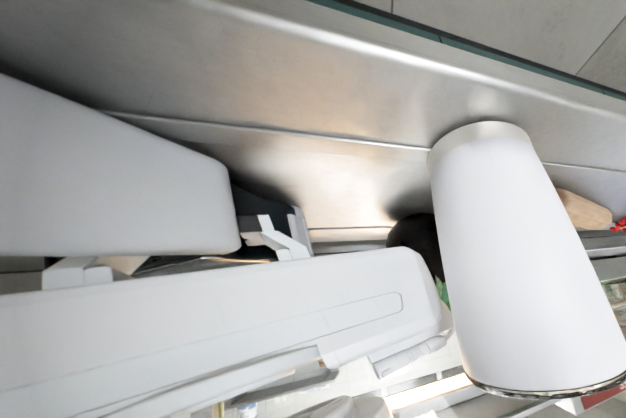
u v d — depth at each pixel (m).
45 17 0.060
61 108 0.073
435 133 0.124
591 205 0.243
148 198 0.084
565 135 0.143
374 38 0.080
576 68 0.789
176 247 0.088
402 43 0.084
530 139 0.142
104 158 0.078
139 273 0.106
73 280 0.078
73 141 0.073
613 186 0.244
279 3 0.070
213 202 0.103
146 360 0.073
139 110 0.088
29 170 0.064
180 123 0.093
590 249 0.491
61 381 0.064
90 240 0.070
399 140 0.125
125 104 0.085
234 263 0.126
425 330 0.123
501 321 0.092
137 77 0.076
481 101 0.107
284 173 0.139
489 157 0.109
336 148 0.121
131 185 0.081
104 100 0.082
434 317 0.128
